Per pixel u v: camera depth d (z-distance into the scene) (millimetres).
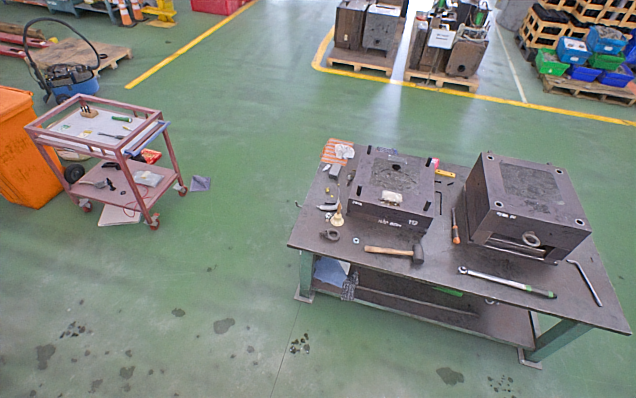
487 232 1834
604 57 4840
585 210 3251
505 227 1775
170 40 5613
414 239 1949
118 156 2140
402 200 1948
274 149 3649
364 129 4036
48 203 2911
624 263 2816
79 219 2806
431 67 4774
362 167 2142
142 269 2505
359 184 1913
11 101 2405
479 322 2190
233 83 4668
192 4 6650
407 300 2273
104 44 5011
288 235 2816
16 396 1885
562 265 1878
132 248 2632
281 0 7626
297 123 4043
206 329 2215
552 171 1970
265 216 2952
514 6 6814
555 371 2156
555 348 1994
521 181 1887
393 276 2401
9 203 2885
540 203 1766
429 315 2205
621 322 1651
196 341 2157
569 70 5205
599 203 3335
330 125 4054
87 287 2377
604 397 2063
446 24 4927
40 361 2020
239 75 4852
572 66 5126
